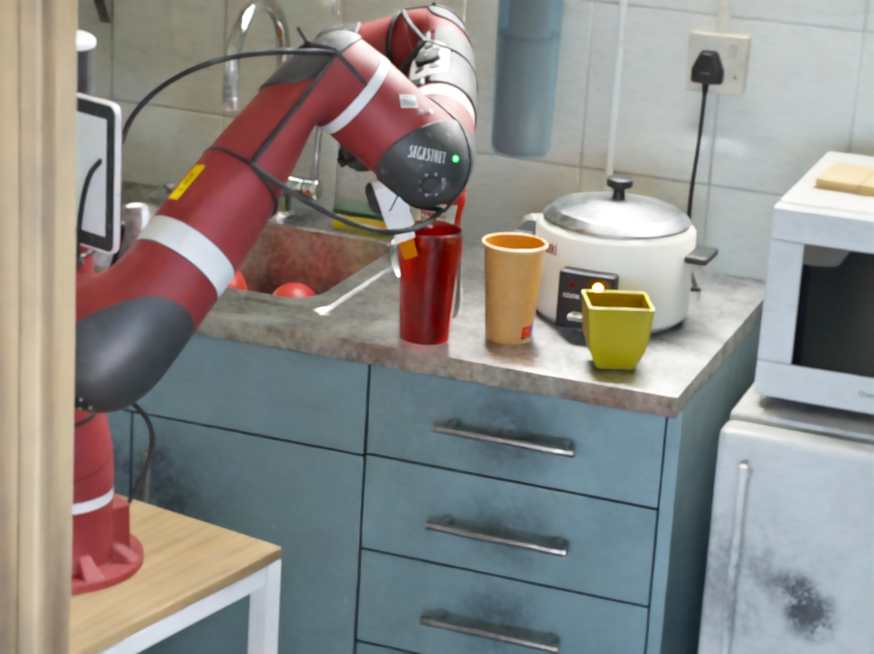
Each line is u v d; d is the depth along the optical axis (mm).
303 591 3235
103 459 2596
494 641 3146
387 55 2892
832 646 2963
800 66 3352
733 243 3458
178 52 3708
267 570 2717
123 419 3267
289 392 3159
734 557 2931
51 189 1126
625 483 3014
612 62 3451
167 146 3760
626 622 3067
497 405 3051
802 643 2976
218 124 3716
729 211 3447
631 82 3449
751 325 3307
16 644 1193
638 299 3037
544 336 3123
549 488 3061
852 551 2919
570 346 3087
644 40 3425
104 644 2474
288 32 3544
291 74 2470
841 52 3326
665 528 3010
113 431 3279
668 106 3438
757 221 3436
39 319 1136
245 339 3116
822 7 3318
